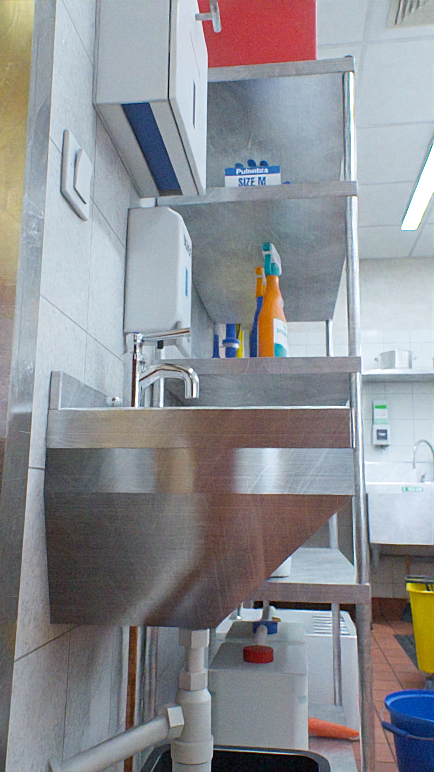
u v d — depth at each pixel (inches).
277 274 53.88
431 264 193.76
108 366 38.69
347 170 50.72
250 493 27.49
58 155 30.98
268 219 54.42
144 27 36.66
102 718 37.06
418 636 99.49
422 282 193.07
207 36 56.62
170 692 56.55
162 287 42.05
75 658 32.62
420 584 116.71
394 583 178.33
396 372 176.48
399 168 143.90
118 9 37.08
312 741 64.03
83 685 33.82
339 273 67.00
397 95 118.59
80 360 33.68
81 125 34.41
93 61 36.69
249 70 53.26
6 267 25.90
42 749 28.48
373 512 155.69
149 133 39.51
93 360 35.83
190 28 40.76
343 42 105.30
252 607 158.25
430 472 181.78
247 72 53.25
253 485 27.53
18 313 25.71
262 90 54.53
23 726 26.53
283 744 45.21
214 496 27.69
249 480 27.59
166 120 37.64
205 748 32.40
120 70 36.34
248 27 56.29
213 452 28.01
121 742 30.84
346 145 51.16
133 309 42.02
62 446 28.81
